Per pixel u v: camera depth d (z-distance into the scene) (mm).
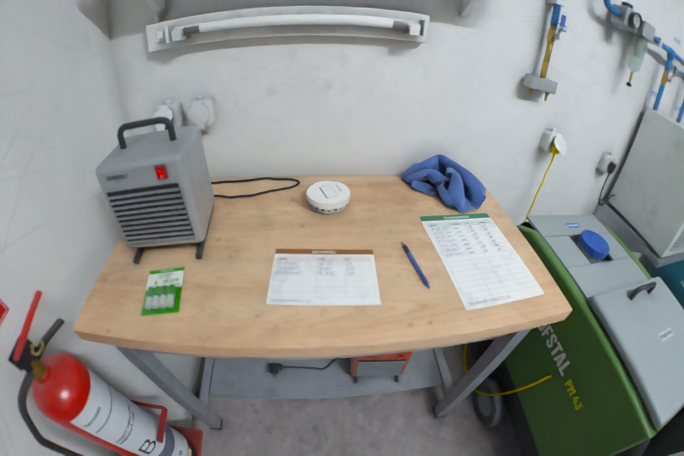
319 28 615
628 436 366
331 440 1003
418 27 593
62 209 463
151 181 476
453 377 1239
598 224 913
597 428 468
